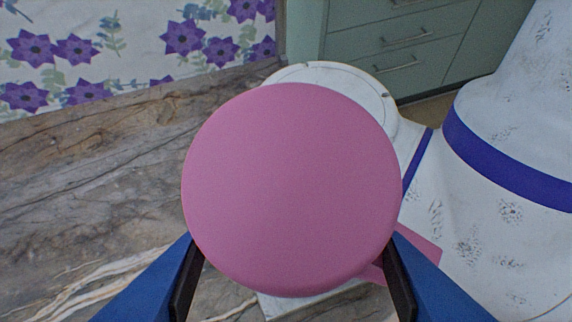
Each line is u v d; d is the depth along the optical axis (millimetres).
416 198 358
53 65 727
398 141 380
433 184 355
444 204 349
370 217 98
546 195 290
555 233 305
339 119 107
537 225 304
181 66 833
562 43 269
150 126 778
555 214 295
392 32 1321
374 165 102
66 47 709
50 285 592
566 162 275
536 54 286
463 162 327
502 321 372
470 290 360
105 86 803
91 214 662
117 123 782
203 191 102
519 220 308
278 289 93
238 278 95
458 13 1364
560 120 281
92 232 643
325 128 107
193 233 99
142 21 723
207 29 786
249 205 100
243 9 780
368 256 95
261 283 94
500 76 322
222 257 96
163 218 658
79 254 620
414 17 1303
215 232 99
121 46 746
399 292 104
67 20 673
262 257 96
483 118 309
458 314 87
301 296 99
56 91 772
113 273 602
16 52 685
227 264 96
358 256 95
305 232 97
